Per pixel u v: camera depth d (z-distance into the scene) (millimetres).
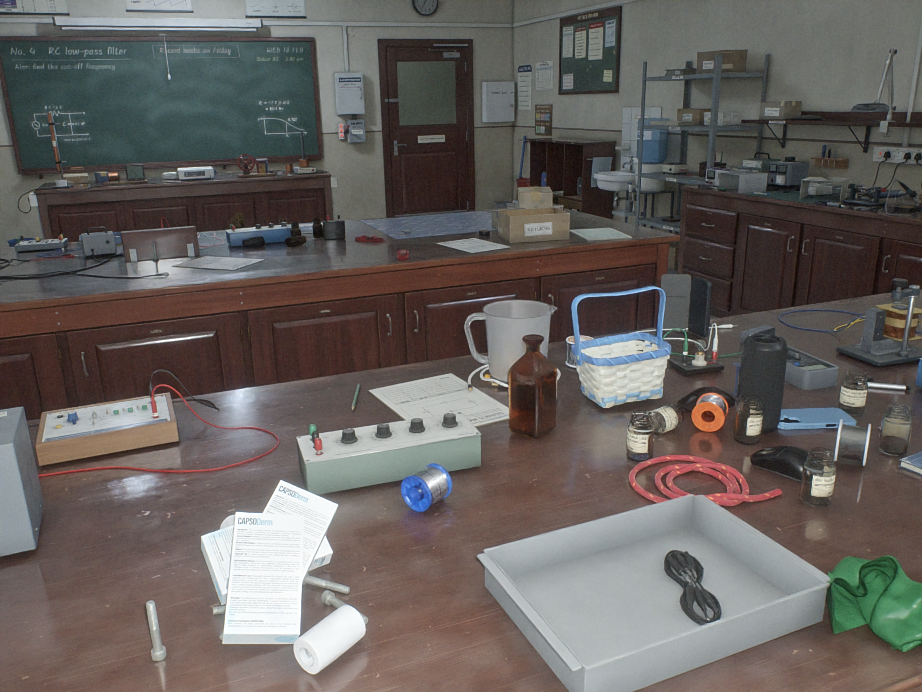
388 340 3124
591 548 1068
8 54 7362
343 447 1276
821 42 5100
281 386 1750
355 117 8716
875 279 4117
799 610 905
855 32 4852
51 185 6471
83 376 2731
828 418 1477
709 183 5425
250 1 8019
